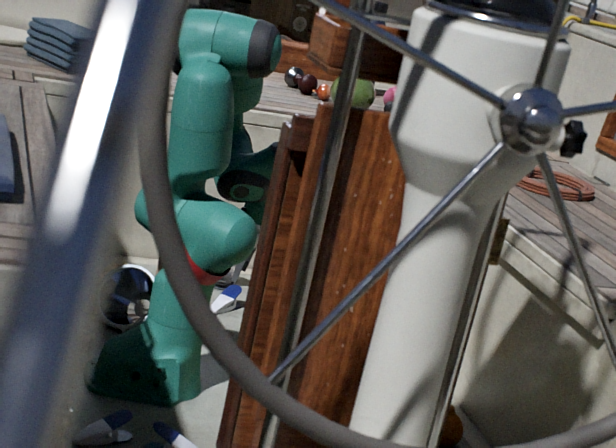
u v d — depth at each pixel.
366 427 1.451
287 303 1.529
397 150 1.356
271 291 1.560
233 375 1.193
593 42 2.905
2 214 1.538
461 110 1.267
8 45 2.735
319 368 1.580
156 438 1.869
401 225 1.406
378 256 1.543
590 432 1.364
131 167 0.237
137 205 1.983
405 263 1.387
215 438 1.913
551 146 1.230
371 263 1.544
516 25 1.241
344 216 1.506
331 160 1.445
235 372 1.189
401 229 1.402
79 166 0.228
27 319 0.219
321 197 1.460
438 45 1.268
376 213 1.519
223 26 1.862
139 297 2.353
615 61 2.793
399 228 1.537
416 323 1.392
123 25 0.238
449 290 1.384
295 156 1.499
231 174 2.185
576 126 1.368
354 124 1.463
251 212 2.291
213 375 2.151
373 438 1.285
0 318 0.224
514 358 2.076
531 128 1.181
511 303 2.110
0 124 1.850
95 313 0.229
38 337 0.218
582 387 1.851
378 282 1.558
